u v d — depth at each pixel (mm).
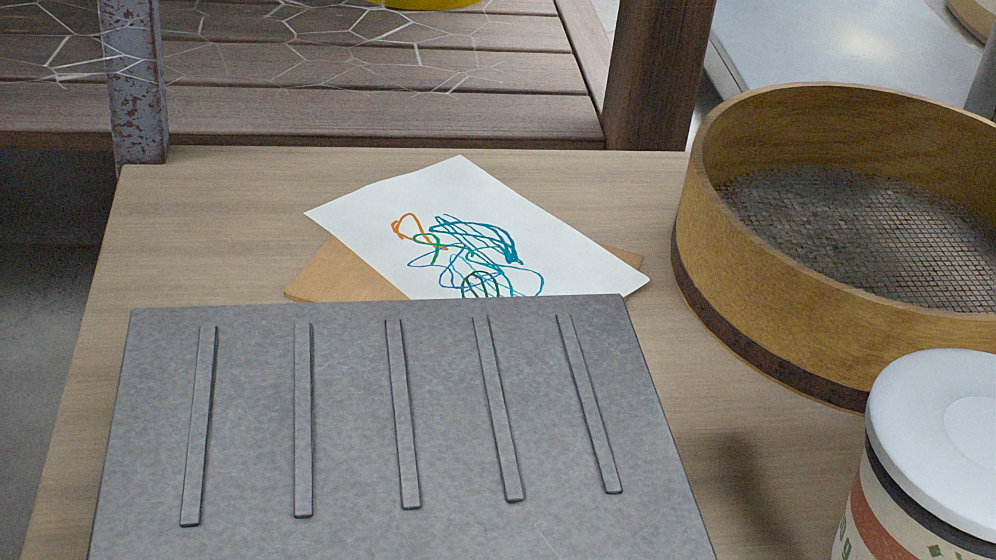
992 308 851
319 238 806
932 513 522
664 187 927
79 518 584
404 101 1099
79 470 609
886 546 552
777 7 1724
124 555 453
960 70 1626
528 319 609
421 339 584
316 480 498
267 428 519
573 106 1138
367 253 793
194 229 795
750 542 633
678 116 1063
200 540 464
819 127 944
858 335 700
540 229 846
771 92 902
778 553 629
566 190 903
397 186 866
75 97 1022
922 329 687
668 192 921
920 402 566
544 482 516
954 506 507
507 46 1228
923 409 561
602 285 800
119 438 502
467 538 484
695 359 755
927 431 549
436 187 876
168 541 461
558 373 577
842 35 1671
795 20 1692
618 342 603
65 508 588
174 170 850
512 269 799
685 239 801
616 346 600
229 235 795
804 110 929
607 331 610
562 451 533
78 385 659
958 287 867
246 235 798
